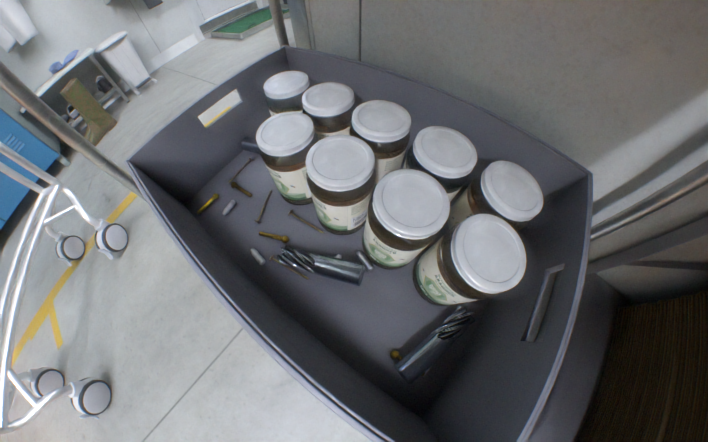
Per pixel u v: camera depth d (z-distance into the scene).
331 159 0.249
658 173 0.151
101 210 0.739
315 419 0.393
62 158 0.915
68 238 0.586
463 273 0.182
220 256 0.295
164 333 0.501
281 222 0.382
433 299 0.272
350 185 0.233
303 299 0.320
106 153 0.933
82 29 0.815
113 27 0.965
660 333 0.161
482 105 0.315
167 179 0.359
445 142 0.247
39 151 0.764
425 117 0.324
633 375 0.173
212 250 0.285
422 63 0.330
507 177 0.217
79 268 0.620
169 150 0.332
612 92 0.153
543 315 0.268
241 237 0.377
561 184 0.230
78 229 0.711
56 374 0.406
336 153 0.253
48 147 0.801
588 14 0.120
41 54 0.695
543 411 0.238
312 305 0.315
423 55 0.317
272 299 0.319
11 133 0.592
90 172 0.883
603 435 0.157
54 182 0.448
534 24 0.173
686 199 0.126
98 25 0.880
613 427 0.151
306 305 0.316
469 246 0.188
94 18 0.832
